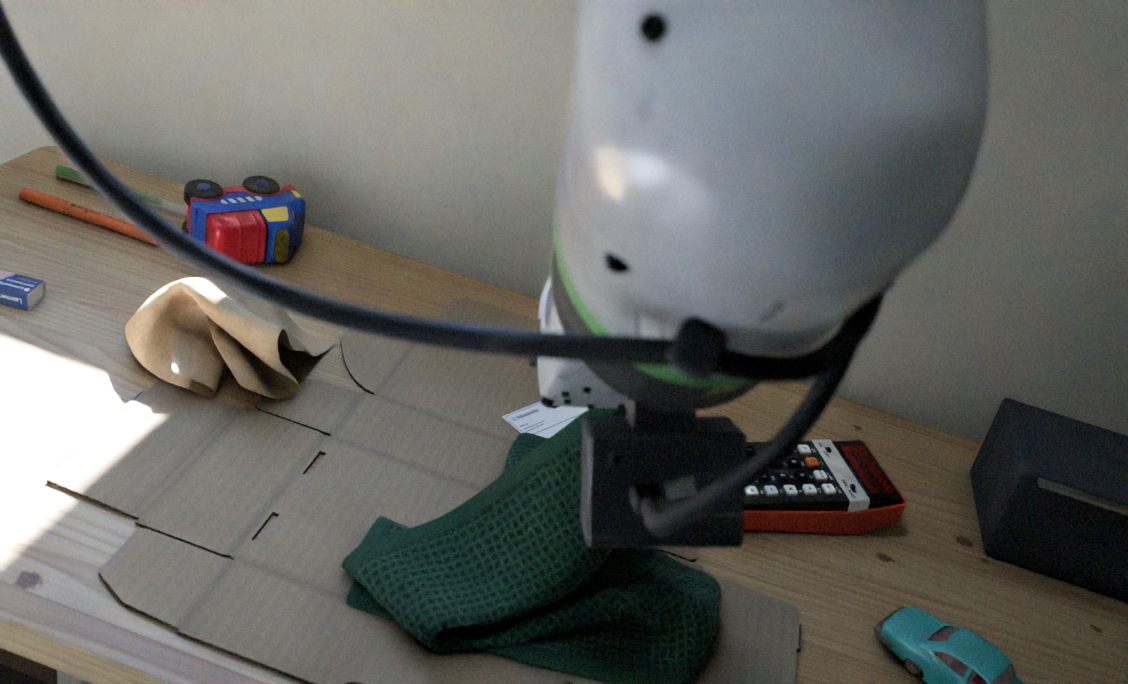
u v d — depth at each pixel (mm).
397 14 929
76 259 875
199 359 754
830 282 233
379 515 683
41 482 649
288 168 1021
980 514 821
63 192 969
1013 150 845
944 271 900
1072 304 884
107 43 1015
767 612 682
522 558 616
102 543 617
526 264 998
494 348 294
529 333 291
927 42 221
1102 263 864
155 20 992
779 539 754
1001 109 835
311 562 635
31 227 904
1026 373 918
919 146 216
